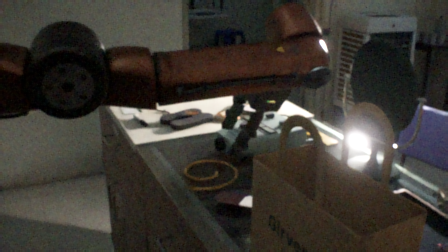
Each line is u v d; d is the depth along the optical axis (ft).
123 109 4.637
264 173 2.043
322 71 2.162
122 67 1.862
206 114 4.407
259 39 21.076
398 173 3.305
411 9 12.282
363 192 1.991
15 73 1.701
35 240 7.334
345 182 2.093
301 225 1.835
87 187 9.136
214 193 4.349
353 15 10.632
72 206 8.417
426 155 5.728
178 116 4.339
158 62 1.954
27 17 8.077
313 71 2.142
